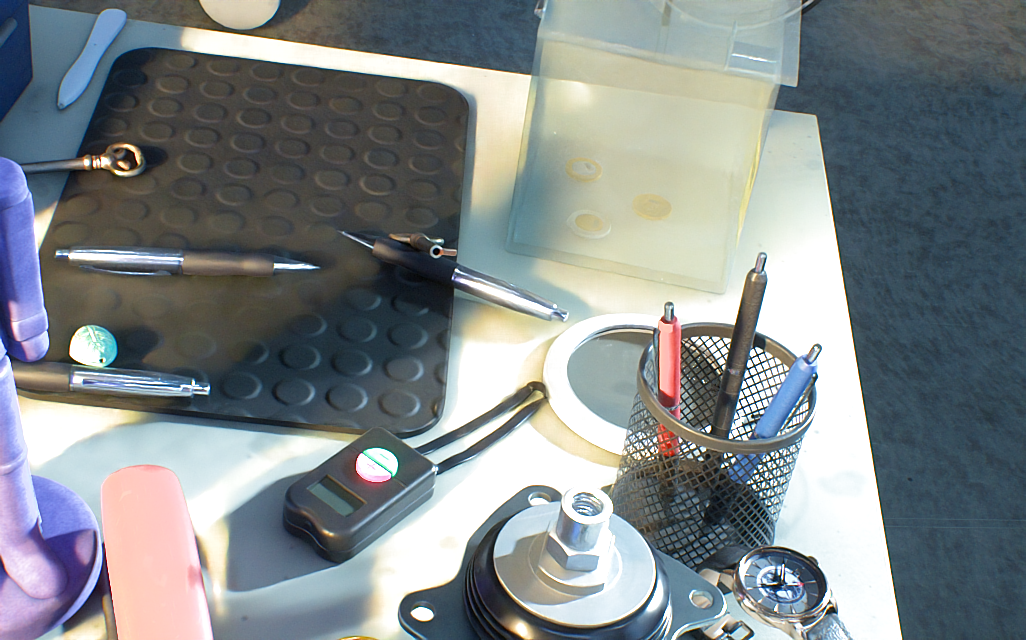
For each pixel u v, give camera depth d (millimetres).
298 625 755
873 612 806
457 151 1049
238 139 1028
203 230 955
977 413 2124
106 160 981
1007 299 2317
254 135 1033
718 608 668
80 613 745
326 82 1089
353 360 888
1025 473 2049
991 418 2120
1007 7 2982
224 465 824
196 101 1053
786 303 981
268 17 2543
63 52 1083
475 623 638
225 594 763
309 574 778
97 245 913
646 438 766
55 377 832
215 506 803
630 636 627
